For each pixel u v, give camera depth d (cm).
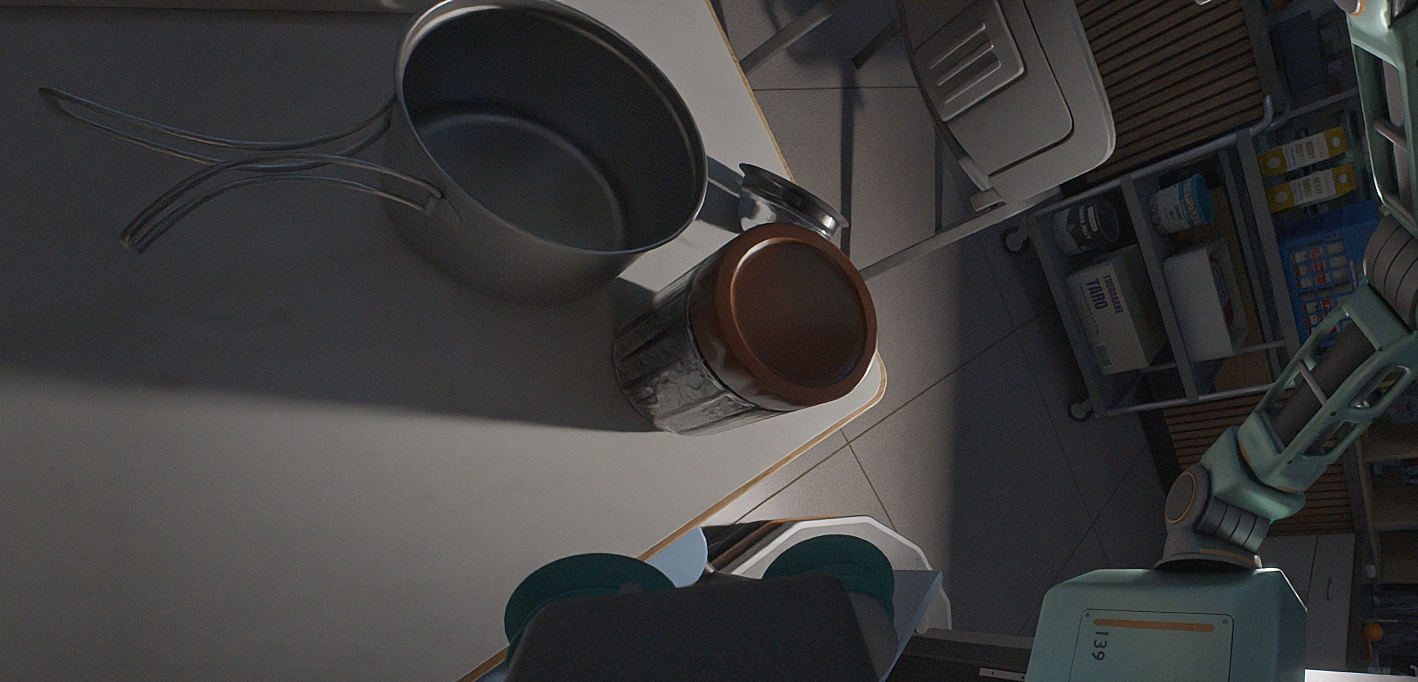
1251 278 218.3
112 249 18.4
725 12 117.0
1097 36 198.8
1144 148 211.3
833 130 139.6
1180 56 190.5
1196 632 56.3
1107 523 235.4
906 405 151.8
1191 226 177.5
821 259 30.6
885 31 135.6
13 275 16.5
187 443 19.6
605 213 33.7
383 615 23.9
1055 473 207.6
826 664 5.3
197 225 20.2
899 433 148.7
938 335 164.7
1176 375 250.8
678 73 38.1
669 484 35.6
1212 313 180.4
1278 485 59.2
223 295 20.7
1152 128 206.4
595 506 31.9
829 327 30.7
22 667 16.0
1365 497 238.3
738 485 39.5
